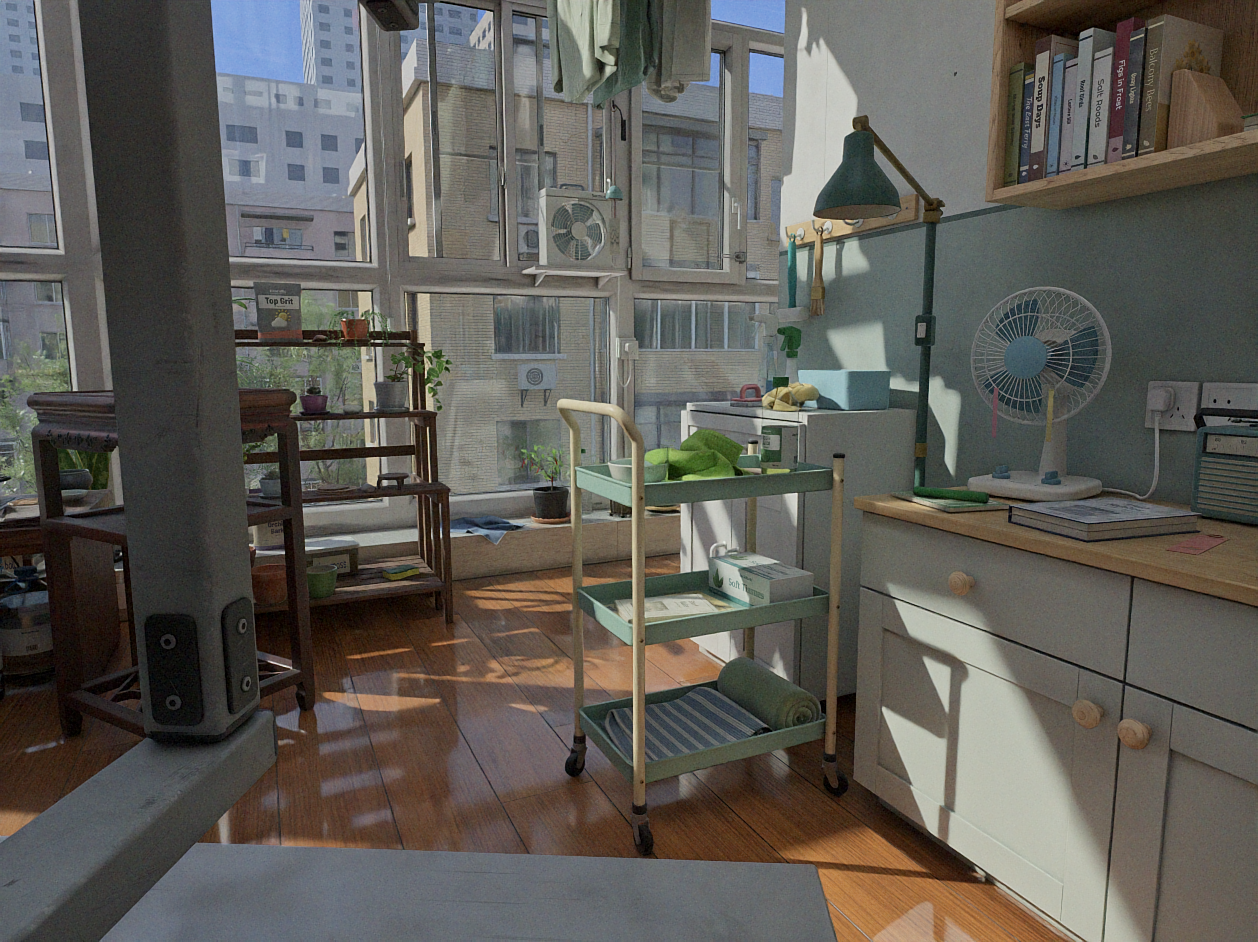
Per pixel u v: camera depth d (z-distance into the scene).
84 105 2.718
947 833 1.320
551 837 1.455
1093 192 1.380
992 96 1.430
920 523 1.314
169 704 0.298
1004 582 1.187
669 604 1.548
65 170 2.702
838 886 1.315
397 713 1.971
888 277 1.972
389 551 3.034
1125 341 1.446
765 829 1.476
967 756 1.279
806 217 2.246
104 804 0.264
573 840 1.446
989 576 1.211
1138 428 1.434
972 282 1.744
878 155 1.978
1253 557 1.002
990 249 1.697
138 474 0.290
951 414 1.819
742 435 1.991
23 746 1.814
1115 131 1.259
